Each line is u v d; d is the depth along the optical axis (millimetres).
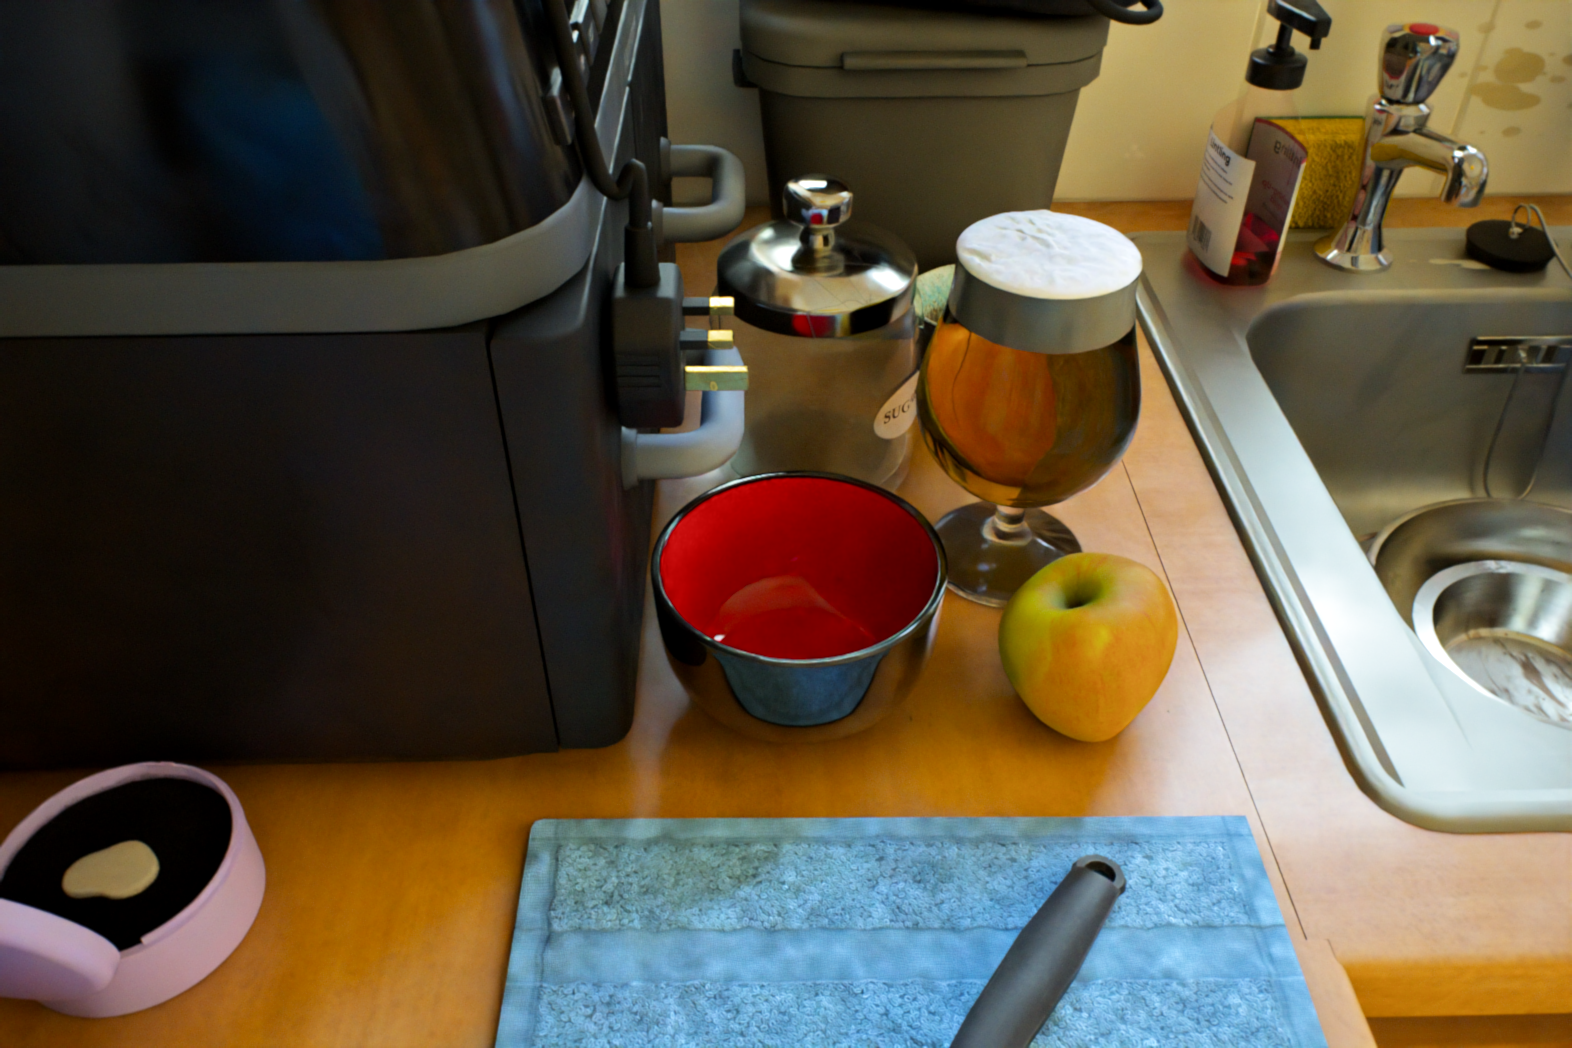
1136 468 644
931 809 479
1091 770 493
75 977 351
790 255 558
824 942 430
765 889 446
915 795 484
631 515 487
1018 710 517
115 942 409
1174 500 624
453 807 480
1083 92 833
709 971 422
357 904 448
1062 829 466
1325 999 418
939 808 479
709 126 843
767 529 541
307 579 412
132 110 314
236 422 372
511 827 473
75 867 427
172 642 429
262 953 433
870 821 469
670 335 400
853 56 605
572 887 447
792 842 462
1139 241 832
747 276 556
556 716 458
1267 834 469
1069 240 487
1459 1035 489
